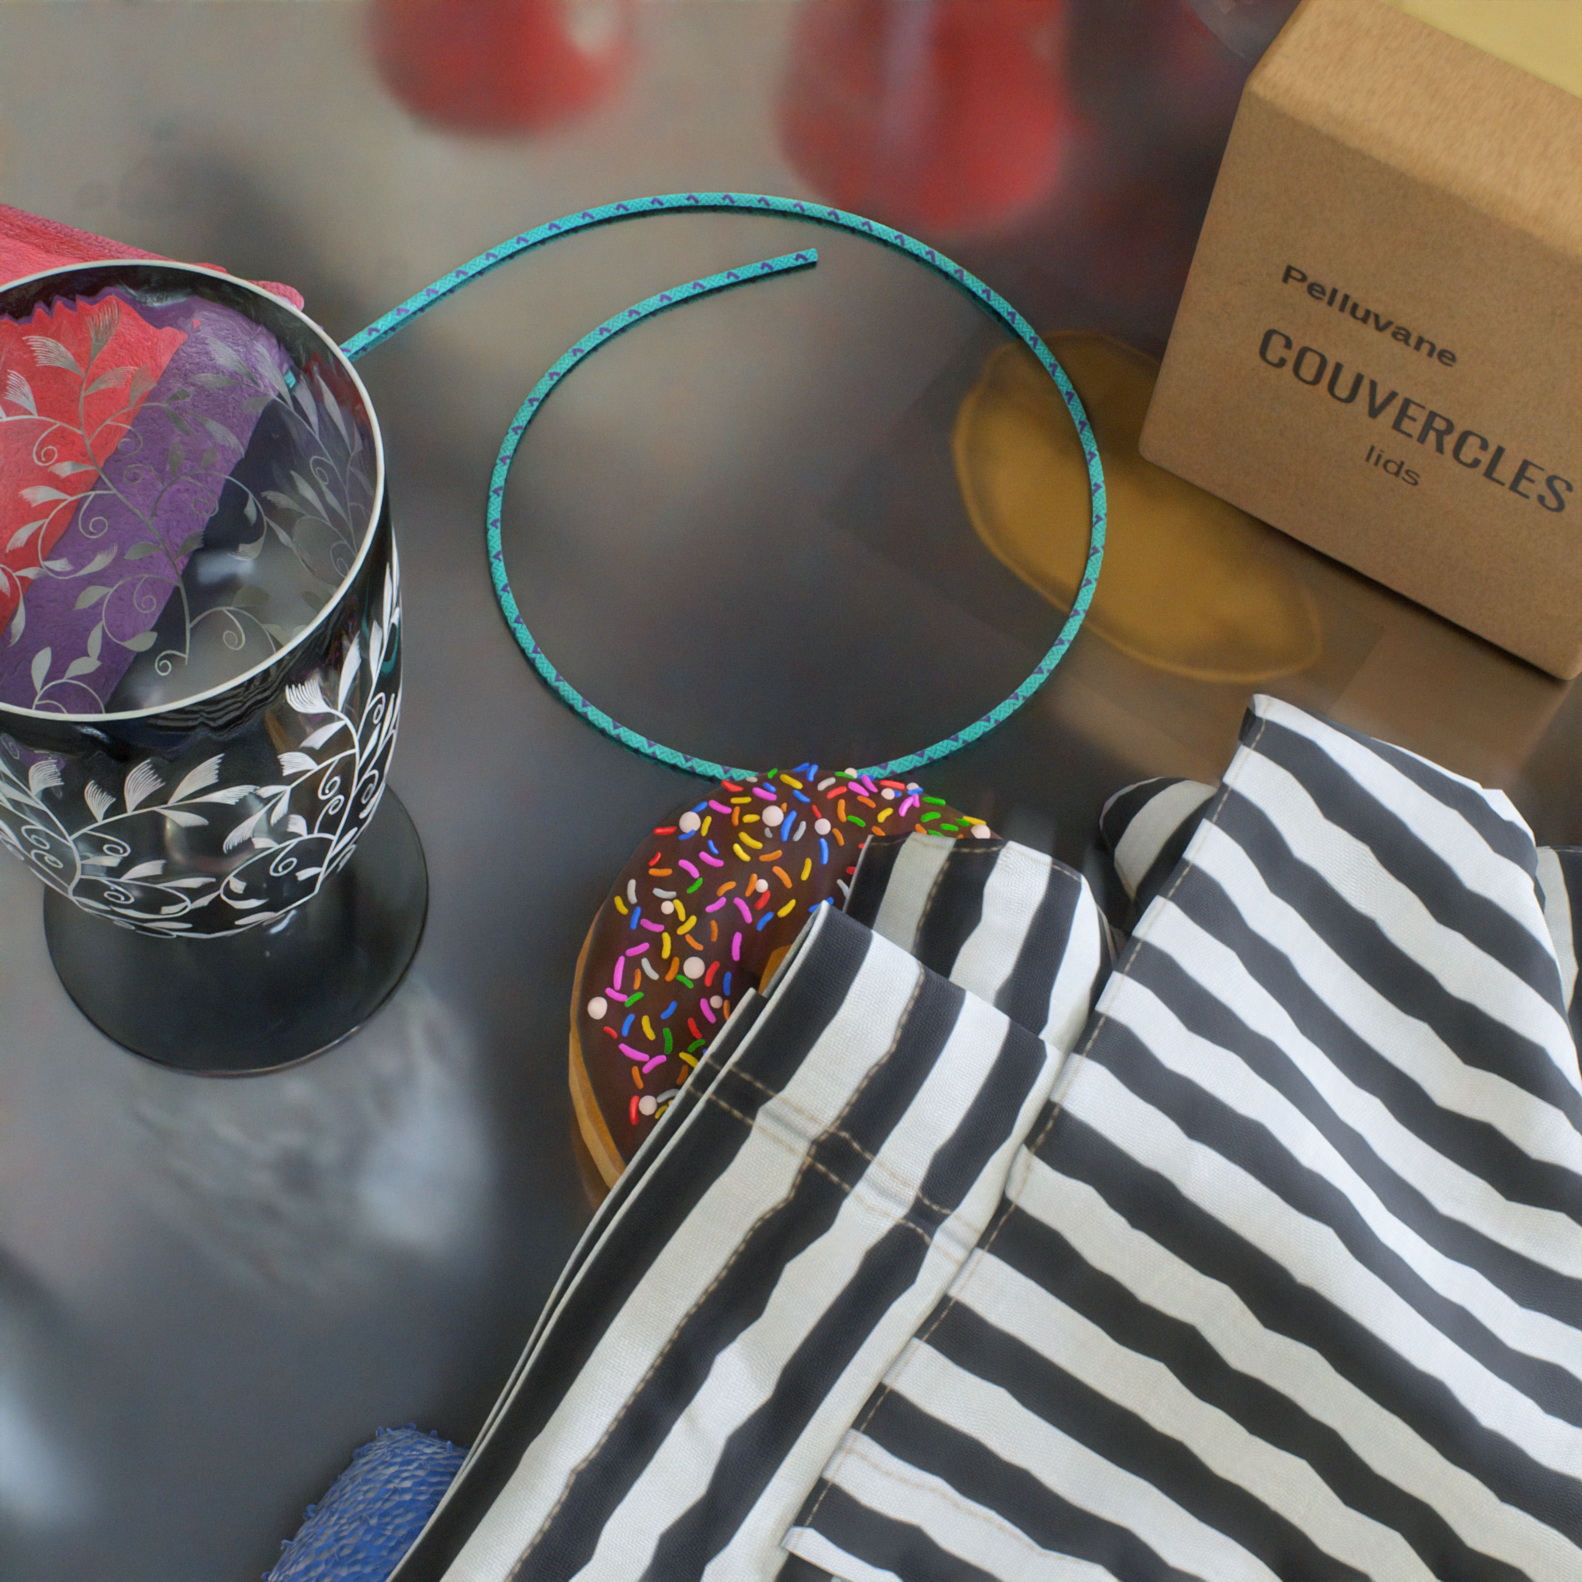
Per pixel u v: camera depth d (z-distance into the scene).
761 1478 0.493
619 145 0.661
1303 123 0.512
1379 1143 0.532
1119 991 0.514
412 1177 0.546
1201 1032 0.519
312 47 0.670
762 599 0.607
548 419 0.625
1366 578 0.617
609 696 0.595
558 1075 0.557
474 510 0.614
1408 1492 0.498
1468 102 0.512
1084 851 0.584
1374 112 0.510
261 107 0.661
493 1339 0.533
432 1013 0.561
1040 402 0.633
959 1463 0.500
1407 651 0.610
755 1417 0.494
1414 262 0.525
